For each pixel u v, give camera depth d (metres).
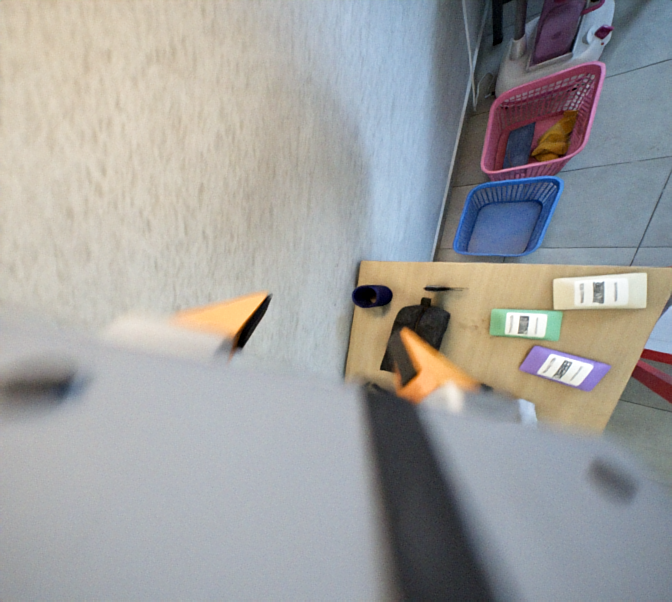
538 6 0.936
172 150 0.254
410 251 0.937
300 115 0.373
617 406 0.971
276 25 0.310
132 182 0.234
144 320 0.051
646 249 0.869
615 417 0.979
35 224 0.193
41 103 0.182
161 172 0.251
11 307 0.194
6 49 0.165
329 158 0.448
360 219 0.586
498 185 0.928
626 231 0.890
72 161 0.201
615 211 0.899
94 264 0.227
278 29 0.313
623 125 0.858
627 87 0.841
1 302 0.189
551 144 0.924
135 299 0.259
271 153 0.348
